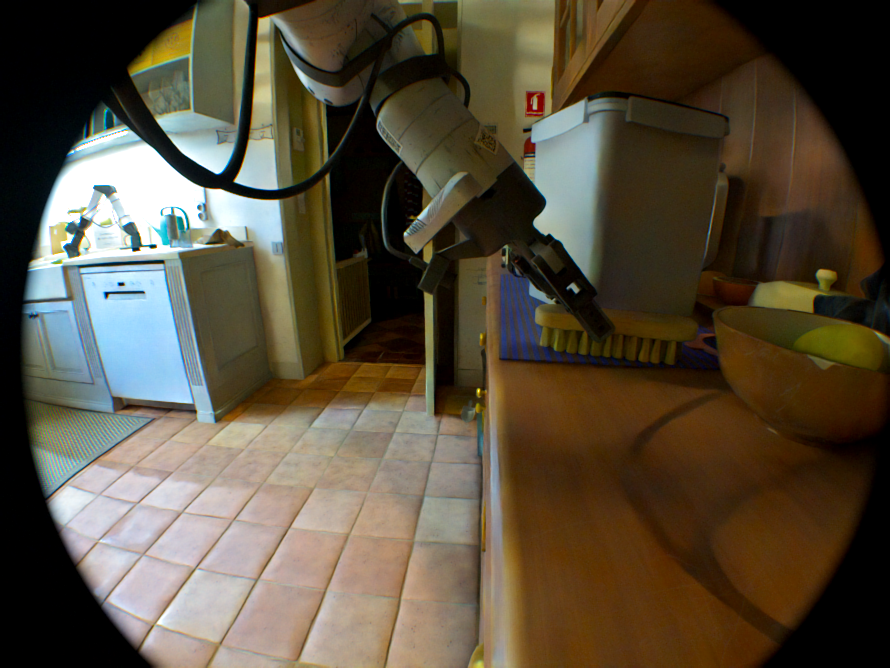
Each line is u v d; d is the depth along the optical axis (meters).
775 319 0.278
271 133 1.987
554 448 0.214
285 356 2.458
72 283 1.729
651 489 0.180
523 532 0.155
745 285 0.502
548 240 0.327
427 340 1.891
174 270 1.665
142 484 1.434
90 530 1.152
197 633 0.881
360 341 3.270
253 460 1.645
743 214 0.655
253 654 0.857
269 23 1.772
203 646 0.849
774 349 0.187
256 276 2.287
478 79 1.844
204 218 2.154
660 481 0.185
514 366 0.332
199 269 1.778
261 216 2.159
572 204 0.469
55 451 1.553
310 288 2.540
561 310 0.362
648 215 0.437
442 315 2.617
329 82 0.266
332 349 2.765
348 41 0.231
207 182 0.107
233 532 1.244
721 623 0.111
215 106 1.801
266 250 2.227
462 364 2.387
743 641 0.103
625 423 0.241
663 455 0.207
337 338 2.782
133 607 0.909
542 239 0.306
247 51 0.156
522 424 0.239
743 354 0.209
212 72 1.727
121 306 1.754
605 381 0.304
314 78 0.265
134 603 0.923
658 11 0.474
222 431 1.860
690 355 0.358
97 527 1.174
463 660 0.878
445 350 2.704
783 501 0.165
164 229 2.080
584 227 0.449
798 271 0.519
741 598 0.119
